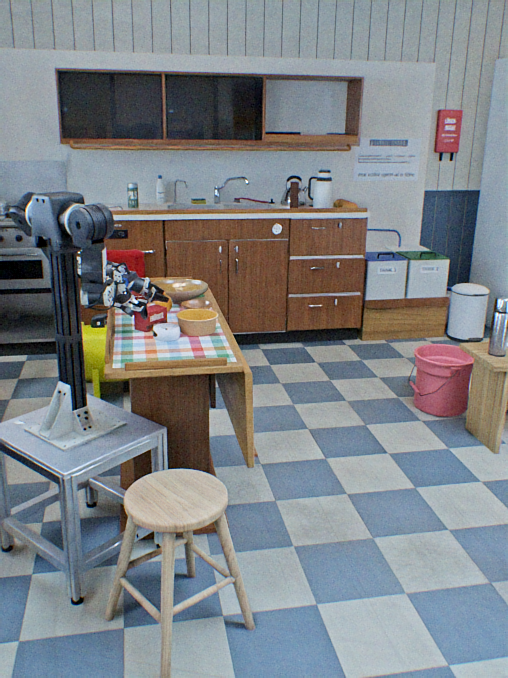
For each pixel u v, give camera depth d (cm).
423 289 454.1
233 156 454.5
